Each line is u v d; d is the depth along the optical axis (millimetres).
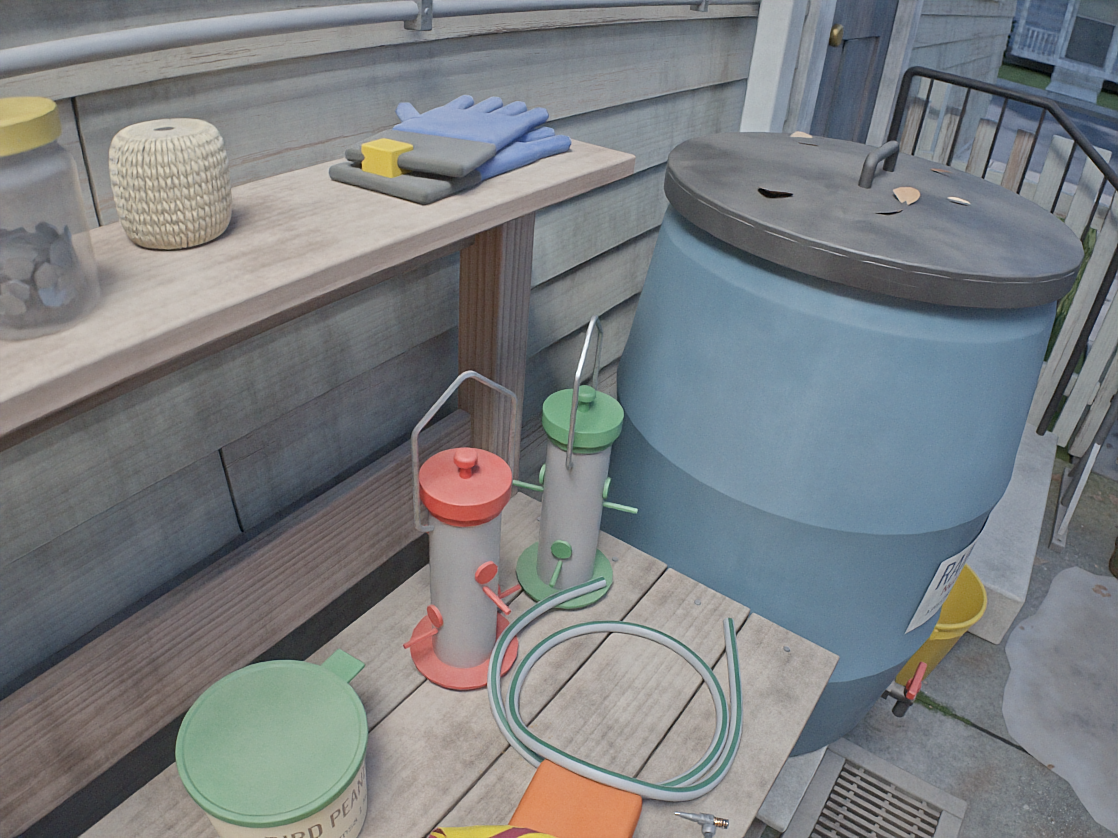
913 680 1224
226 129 615
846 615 981
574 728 764
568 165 698
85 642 689
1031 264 772
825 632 1001
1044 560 2280
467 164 584
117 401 631
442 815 678
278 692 634
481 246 837
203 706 614
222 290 440
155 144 442
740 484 919
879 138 2464
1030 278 751
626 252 1306
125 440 648
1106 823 1534
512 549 972
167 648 683
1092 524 2452
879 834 1483
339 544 843
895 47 2305
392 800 683
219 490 763
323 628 989
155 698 691
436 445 927
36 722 583
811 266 778
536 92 931
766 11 1232
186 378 682
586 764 661
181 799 659
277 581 780
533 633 863
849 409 831
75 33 479
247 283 449
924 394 812
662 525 1044
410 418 977
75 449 610
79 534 645
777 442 878
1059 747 1709
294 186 601
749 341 860
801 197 854
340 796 580
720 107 1388
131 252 478
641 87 1125
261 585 762
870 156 885
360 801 629
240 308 436
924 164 1076
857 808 1529
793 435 866
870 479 862
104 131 531
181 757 571
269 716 613
